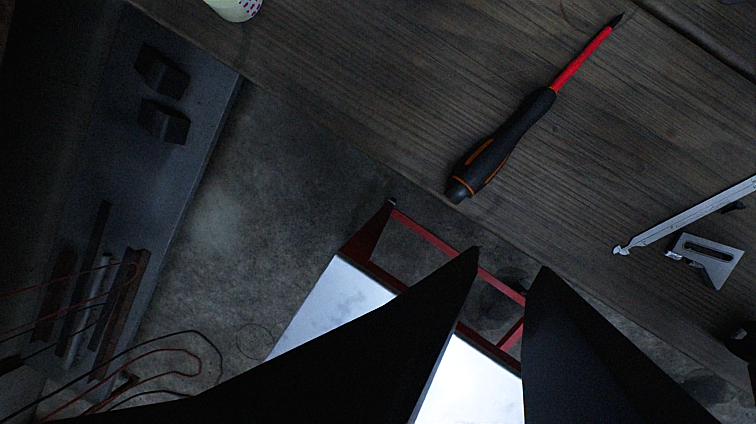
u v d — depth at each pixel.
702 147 0.220
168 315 1.376
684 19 0.204
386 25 0.223
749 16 0.200
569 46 0.214
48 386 1.557
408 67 0.228
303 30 0.230
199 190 1.218
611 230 0.240
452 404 0.264
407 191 1.133
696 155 0.222
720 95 0.212
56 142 0.975
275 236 1.231
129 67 0.956
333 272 0.246
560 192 0.238
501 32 0.216
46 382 1.552
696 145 0.220
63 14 0.817
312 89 0.239
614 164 0.229
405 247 1.184
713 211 0.229
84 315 1.166
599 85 0.218
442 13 0.217
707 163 0.222
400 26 0.222
